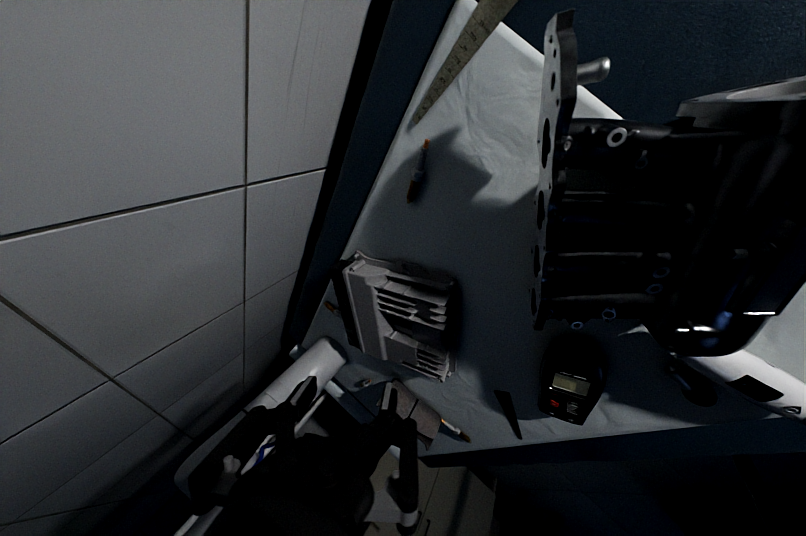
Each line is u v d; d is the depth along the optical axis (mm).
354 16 259
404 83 252
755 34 145
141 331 334
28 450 324
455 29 209
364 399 691
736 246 140
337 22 249
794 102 101
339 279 400
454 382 448
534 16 185
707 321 166
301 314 637
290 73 248
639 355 264
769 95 140
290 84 256
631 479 1258
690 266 161
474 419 474
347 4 244
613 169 166
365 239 384
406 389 531
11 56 127
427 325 354
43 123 150
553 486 1613
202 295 382
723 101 129
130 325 312
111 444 482
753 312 149
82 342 275
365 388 653
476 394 434
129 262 253
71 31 136
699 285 160
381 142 296
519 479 1773
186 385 561
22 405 271
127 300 283
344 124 365
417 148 275
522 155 229
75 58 143
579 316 230
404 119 266
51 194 174
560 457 413
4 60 126
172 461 922
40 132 151
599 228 186
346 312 441
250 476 143
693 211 153
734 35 148
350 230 397
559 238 248
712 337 169
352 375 654
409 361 424
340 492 137
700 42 155
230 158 261
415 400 524
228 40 191
